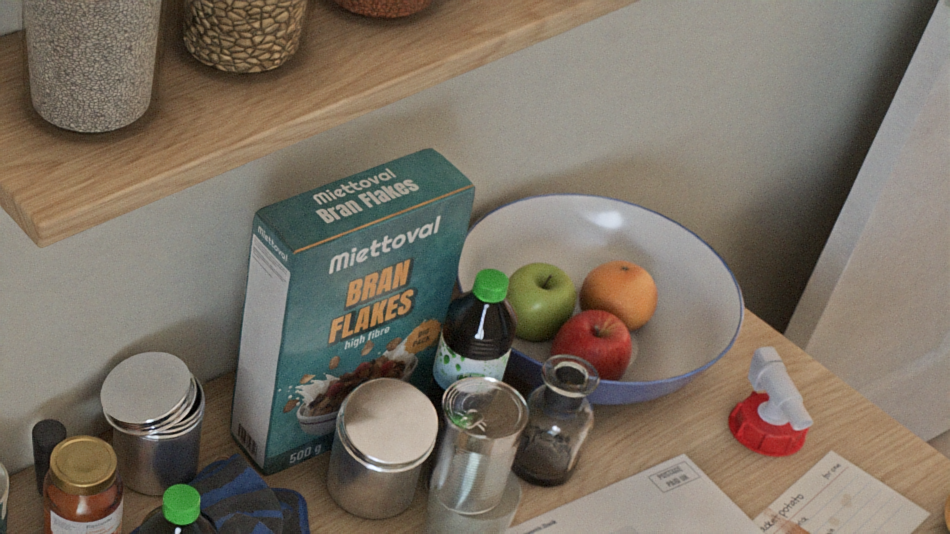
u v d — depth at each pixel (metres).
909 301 2.105
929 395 2.357
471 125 1.575
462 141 1.584
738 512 1.472
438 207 1.354
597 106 1.681
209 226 1.448
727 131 1.875
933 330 2.222
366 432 1.407
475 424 1.412
